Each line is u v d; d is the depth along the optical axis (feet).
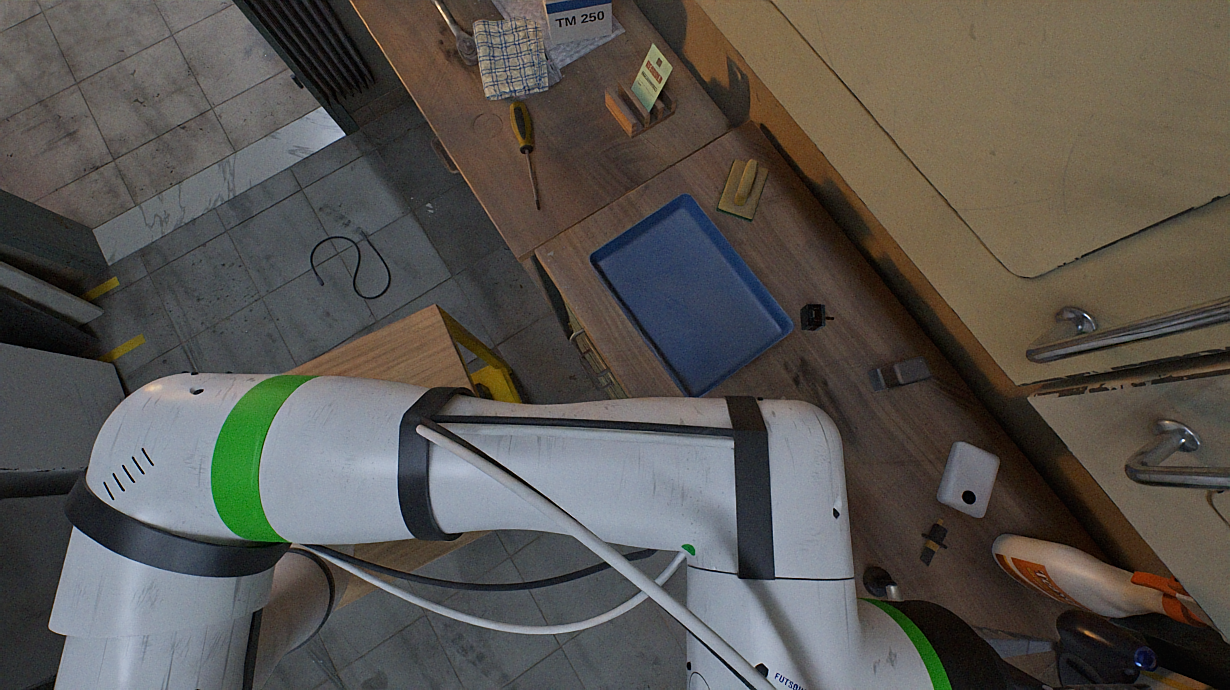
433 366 3.294
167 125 6.470
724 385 2.632
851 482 2.519
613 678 5.045
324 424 1.115
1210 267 0.640
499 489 1.090
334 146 6.373
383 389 1.209
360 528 1.121
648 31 3.339
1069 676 1.431
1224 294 0.643
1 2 6.918
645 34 3.334
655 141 3.163
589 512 1.064
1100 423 0.906
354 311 5.903
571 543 5.323
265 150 6.373
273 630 1.568
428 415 1.097
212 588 1.157
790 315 2.708
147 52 6.712
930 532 2.445
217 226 6.158
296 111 6.488
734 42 1.201
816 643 0.914
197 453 1.112
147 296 5.976
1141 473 0.745
